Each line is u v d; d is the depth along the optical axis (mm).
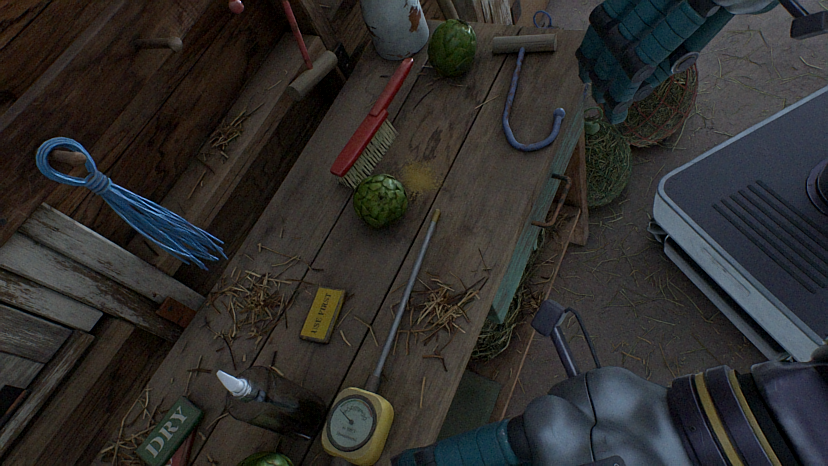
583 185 1412
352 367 843
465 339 814
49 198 828
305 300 930
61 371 800
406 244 929
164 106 941
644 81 716
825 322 1138
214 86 1014
